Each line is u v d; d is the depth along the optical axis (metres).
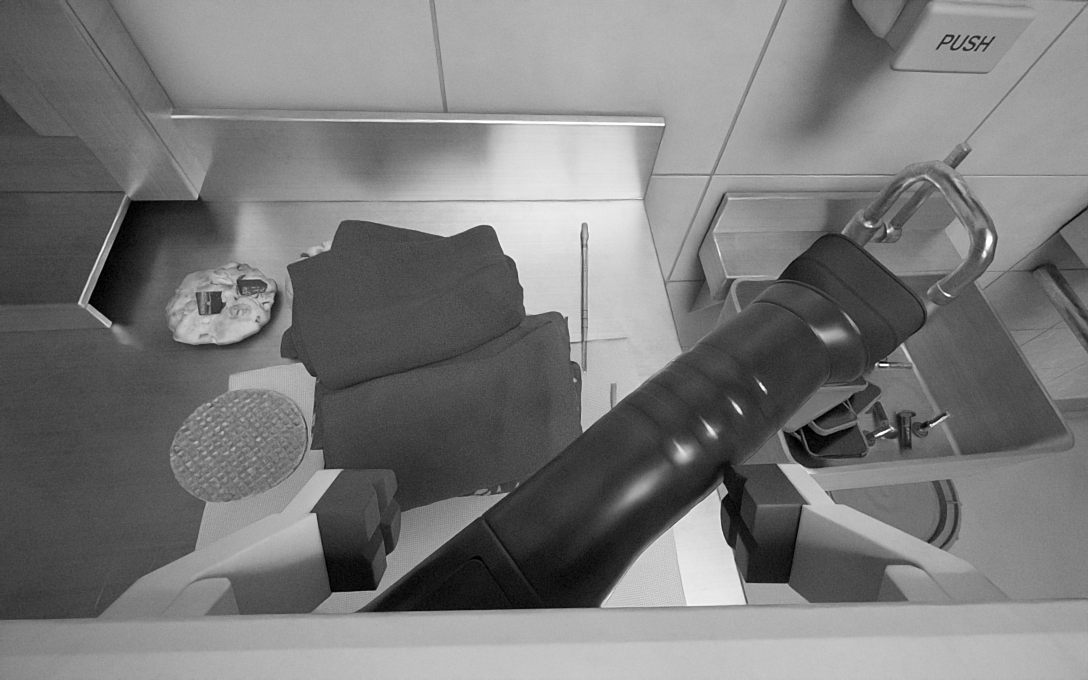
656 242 0.693
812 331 0.118
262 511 0.387
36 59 0.363
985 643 0.052
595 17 0.434
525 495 0.101
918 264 0.678
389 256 0.489
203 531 0.376
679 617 0.057
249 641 0.053
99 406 0.415
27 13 0.339
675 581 0.391
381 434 0.378
